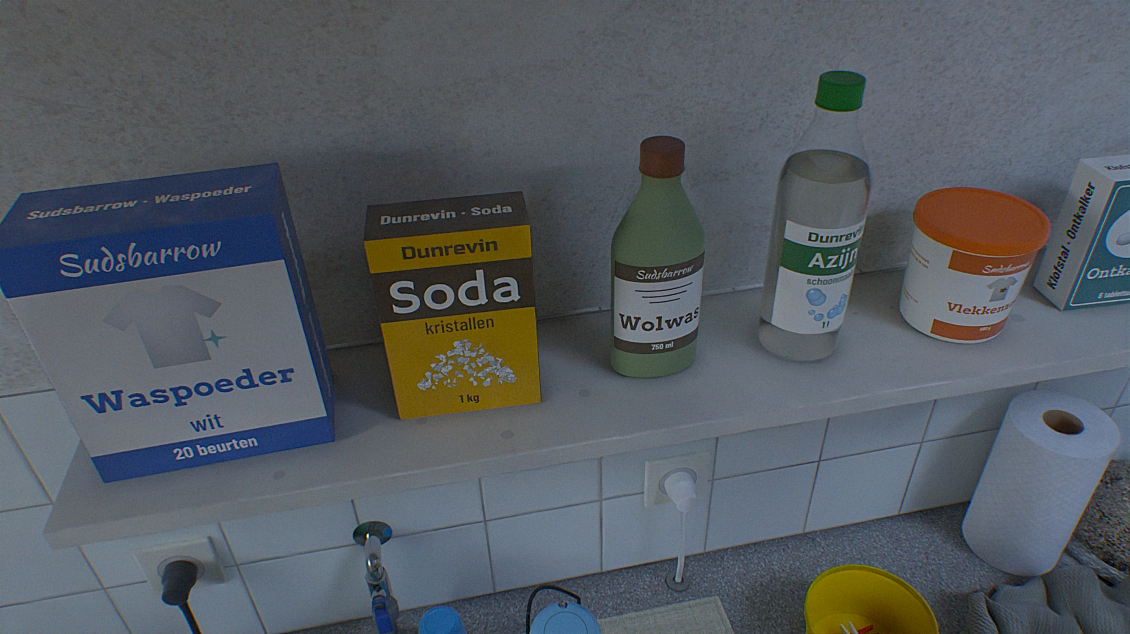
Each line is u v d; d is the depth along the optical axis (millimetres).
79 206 590
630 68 711
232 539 934
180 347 616
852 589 1022
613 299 723
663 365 753
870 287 877
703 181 792
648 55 708
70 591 929
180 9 613
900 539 1144
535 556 1063
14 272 553
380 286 642
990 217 759
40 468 822
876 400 741
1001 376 757
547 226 786
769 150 788
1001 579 1085
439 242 627
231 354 630
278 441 690
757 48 725
